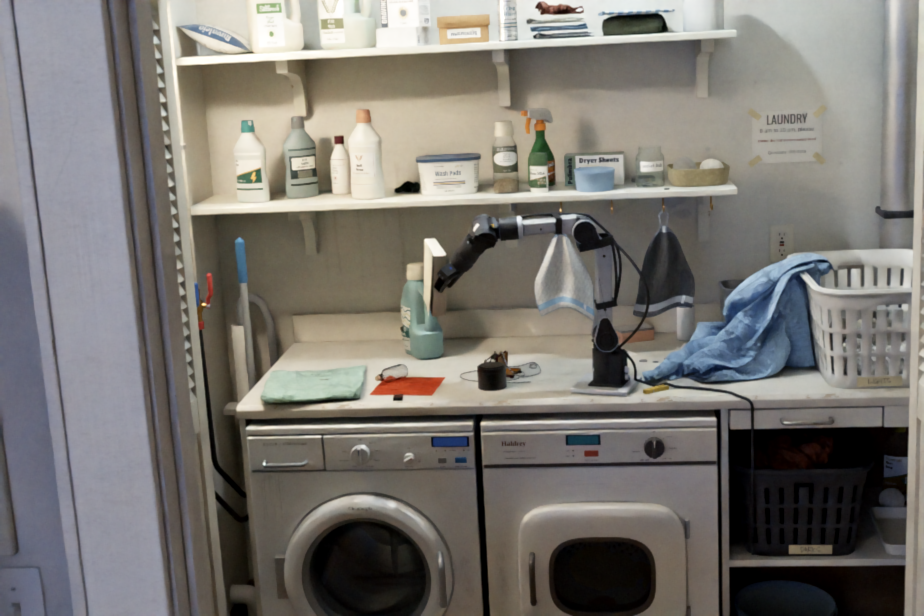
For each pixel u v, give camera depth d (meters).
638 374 3.457
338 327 3.979
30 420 1.502
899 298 3.141
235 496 4.085
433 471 3.330
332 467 3.348
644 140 3.786
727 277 3.852
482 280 3.924
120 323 1.445
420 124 3.837
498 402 3.289
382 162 3.873
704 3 3.469
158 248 1.481
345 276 3.962
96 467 1.486
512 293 3.924
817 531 3.324
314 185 3.770
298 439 3.340
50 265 1.438
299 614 3.408
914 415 2.935
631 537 3.279
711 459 3.248
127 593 1.518
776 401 3.215
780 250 3.812
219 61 3.551
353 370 3.582
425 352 3.702
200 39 3.644
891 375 3.208
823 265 3.370
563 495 3.311
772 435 3.766
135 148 1.439
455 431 3.310
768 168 3.770
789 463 3.369
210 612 1.660
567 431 3.269
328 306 3.988
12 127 1.401
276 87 3.854
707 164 3.563
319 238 3.943
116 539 1.504
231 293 4.008
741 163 3.774
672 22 3.705
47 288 1.444
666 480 3.276
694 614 3.349
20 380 1.492
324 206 3.613
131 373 1.457
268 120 3.878
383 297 3.965
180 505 1.549
